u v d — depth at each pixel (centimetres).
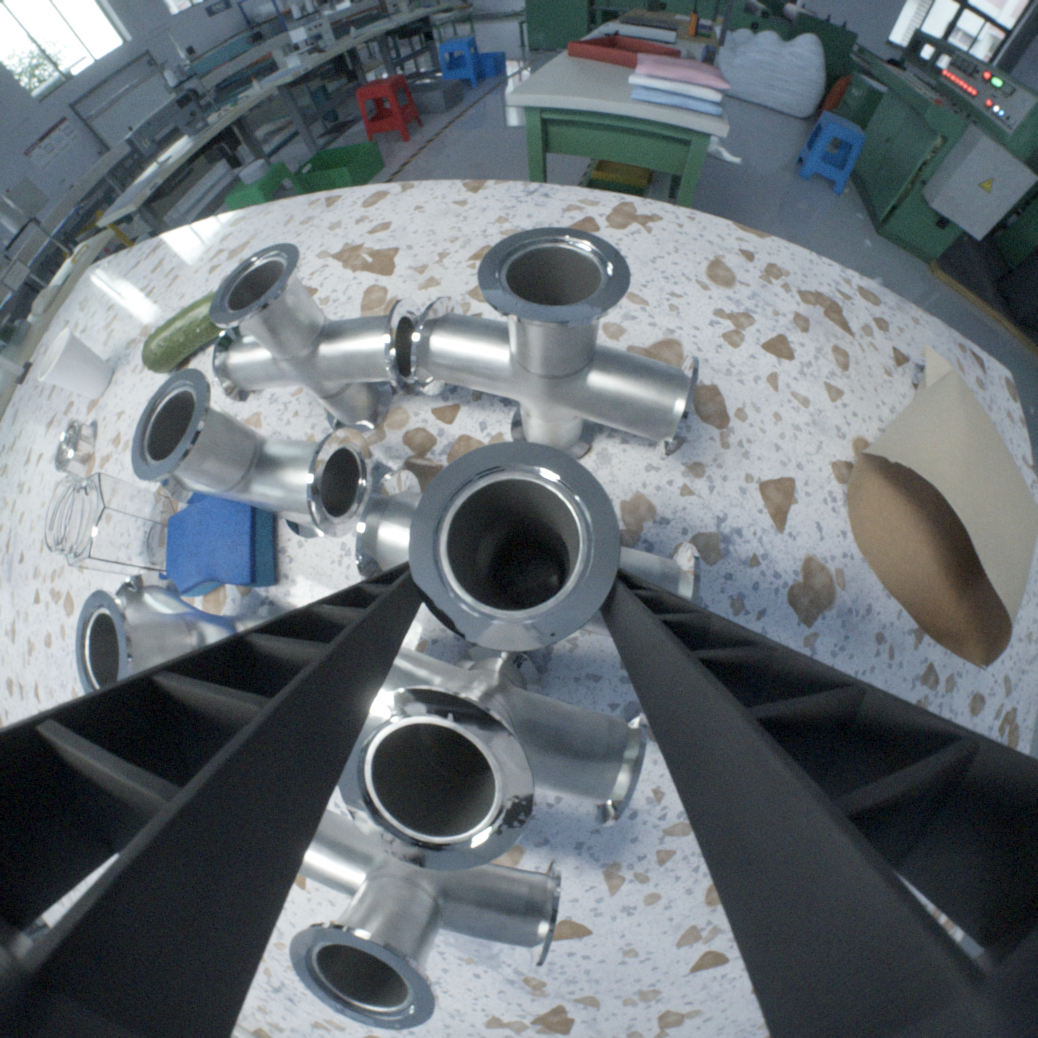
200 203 211.3
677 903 16.0
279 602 23.1
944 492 13.3
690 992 13.4
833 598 19.7
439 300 16.5
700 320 25.3
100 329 37.4
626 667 7.8
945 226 98.0
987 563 11.8
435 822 8.7
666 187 122.8
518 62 227.5
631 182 122.0
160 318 33.9
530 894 11.5
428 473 24.2
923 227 109.7
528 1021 13.9
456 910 10.8
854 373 23.2
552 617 8.9
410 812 8.8
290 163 200.4
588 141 65.0
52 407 35.1
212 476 14.2
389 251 30.2
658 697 5.9
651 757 18.9
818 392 23.1
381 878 10.9
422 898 10.3
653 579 13.4
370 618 6.6
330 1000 6.1
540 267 13.1
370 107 196.8
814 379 23.3
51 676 23.8
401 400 25.7
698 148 54.4
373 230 31.5
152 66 169.7
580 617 8.8
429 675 13.9
